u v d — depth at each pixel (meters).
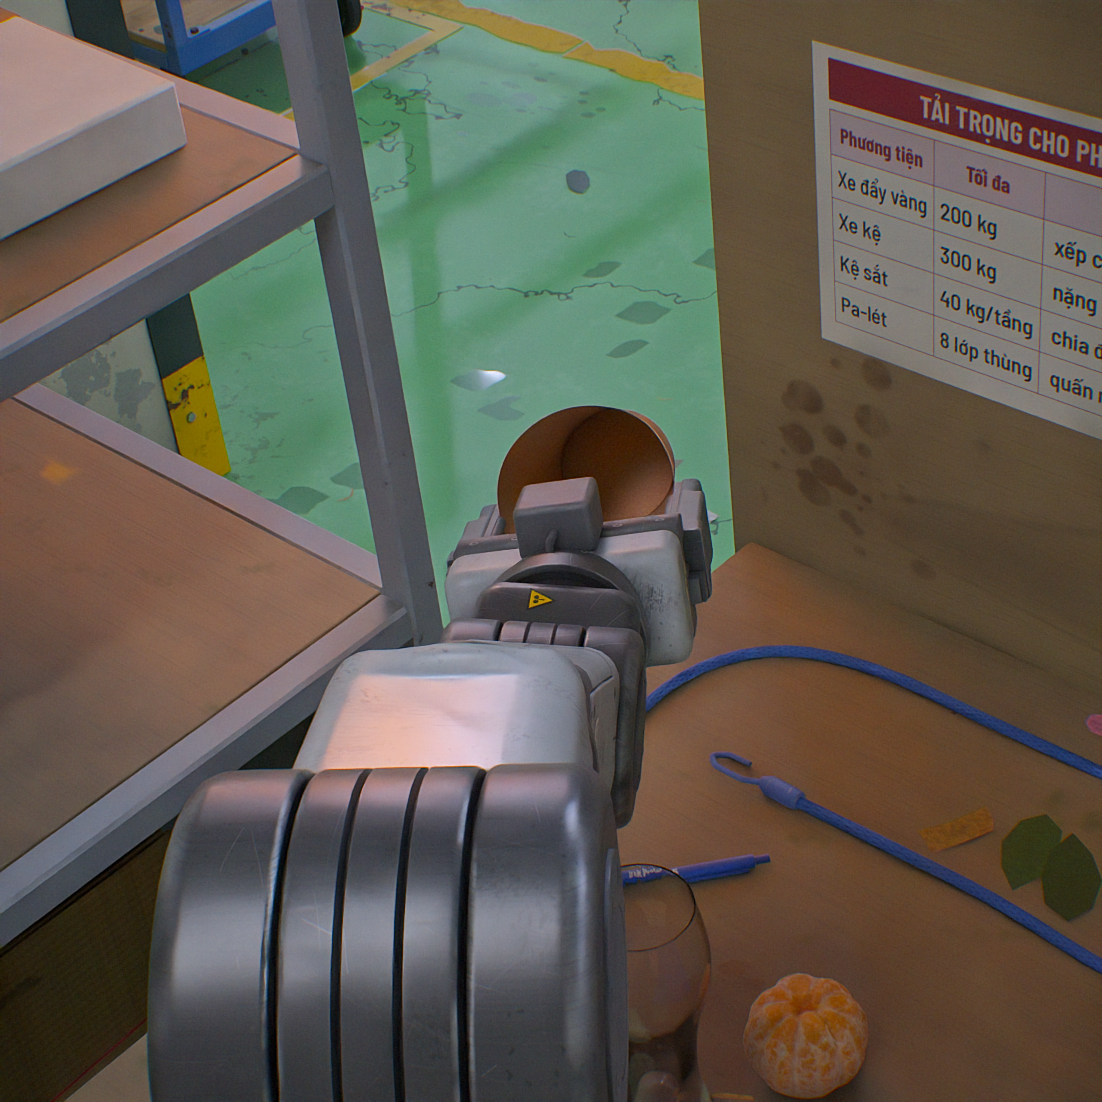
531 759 0.553
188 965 0.480
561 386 3.403
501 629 0.847
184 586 1.725
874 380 1.551
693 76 4.123
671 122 4.001
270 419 3.416
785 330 1.585
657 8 4.353
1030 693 1.557
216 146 1.499
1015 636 1.584
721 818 1.496
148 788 1.555
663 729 1.568
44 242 1.424
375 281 1.533
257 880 0.487
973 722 1.541
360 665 0.613
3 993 1.656
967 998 1.360
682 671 1.601
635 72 4.160
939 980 1.373
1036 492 1.501
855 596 1.656
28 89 1.486
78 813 1.546
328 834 0.493
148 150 1.481
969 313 1.461
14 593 1.740
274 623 1.679
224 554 1.751
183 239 1.409
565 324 3.534
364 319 1.537
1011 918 1.405
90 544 1.779
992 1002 1.356
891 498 1.598
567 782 0.504
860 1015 1.299
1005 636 1.591
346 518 3.204
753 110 1.501
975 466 1.527
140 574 1.742
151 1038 0.481
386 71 4.271
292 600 1.698
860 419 1.575
